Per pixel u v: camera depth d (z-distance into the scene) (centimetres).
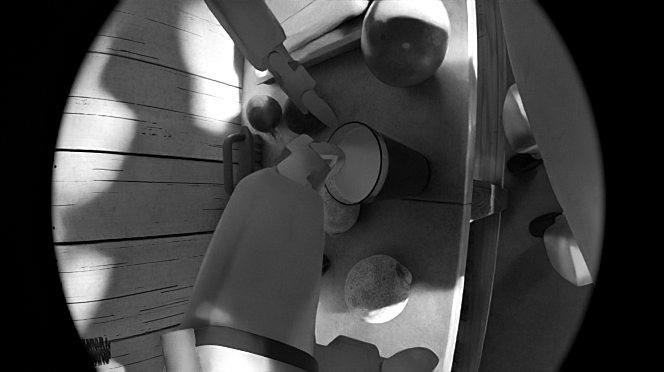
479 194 45.1
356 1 32.1
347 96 38.8
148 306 50.7
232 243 6.9
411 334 31.6
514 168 88.0
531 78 8.1
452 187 28.1
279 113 48.4
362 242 37.1
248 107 46.3
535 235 83.3
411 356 11.2
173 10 49.2
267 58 19.8
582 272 28.8
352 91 38.1
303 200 9.3
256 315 6.2
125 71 43.9
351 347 9.7
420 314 30.8
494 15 75.3
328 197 32.6
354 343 10.4
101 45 39.4
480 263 81.8
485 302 80.3
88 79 38.7
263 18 17.6
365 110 36.5
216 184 61.1
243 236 7.0
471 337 83.2
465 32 26.3
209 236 60.6
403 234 32.4
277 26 18.4
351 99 38.3
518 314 87.9
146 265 50.2
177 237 54.9
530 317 84.8
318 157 13.9
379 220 35.0
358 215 37.6
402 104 32.3
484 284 80.8
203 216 59.2
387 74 25.2
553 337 78.0
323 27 38.0
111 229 44.8
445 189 28.6
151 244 50.8
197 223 58.3
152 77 48.0
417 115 30.9
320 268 8.2
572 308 73.9
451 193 28.1
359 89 37.2
